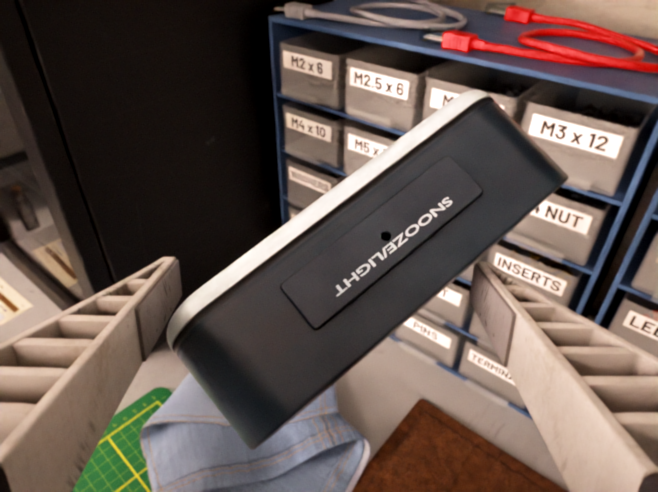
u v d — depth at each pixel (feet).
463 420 1.436
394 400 1.493
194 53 1.280
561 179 0.485
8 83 0.992
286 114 1.499
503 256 1.229
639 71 0.977
